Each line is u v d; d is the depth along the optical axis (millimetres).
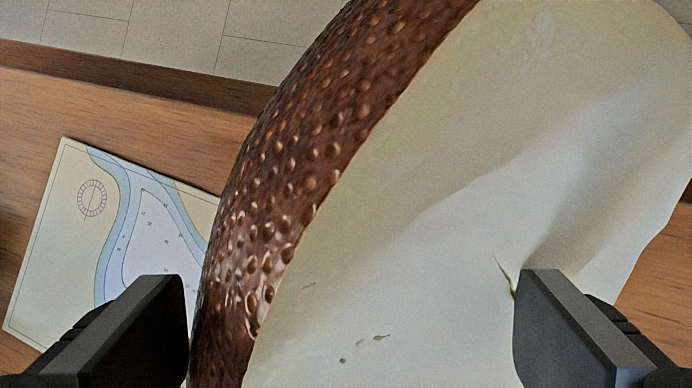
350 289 78
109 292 508
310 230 68
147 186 502
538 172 90
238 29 1344
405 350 93
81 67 918
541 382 90
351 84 74
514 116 79
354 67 76
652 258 370
